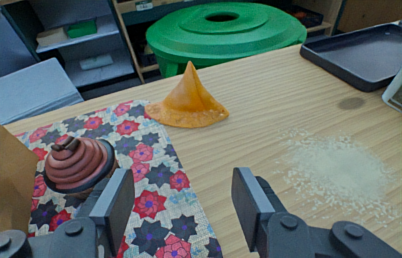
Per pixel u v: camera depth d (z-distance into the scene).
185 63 0.681
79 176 0.171
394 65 0.318
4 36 1.266
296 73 0.328
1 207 0.165
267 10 0.844
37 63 1.377
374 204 0.174
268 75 0.330
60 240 0.058
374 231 0.158
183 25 0.762
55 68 1.303
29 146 0.260
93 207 0.079
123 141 0.253
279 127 0.250
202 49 0.654
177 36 0.715
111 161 0.189
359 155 0.211
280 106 0.276
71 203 0.199
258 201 0.079
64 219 0.187
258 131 0.248
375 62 0.328
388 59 0.332
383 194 0.179
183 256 0.159
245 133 0.248
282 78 0.321
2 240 0.054
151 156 0.234
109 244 0.074
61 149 0.174
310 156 0.216
